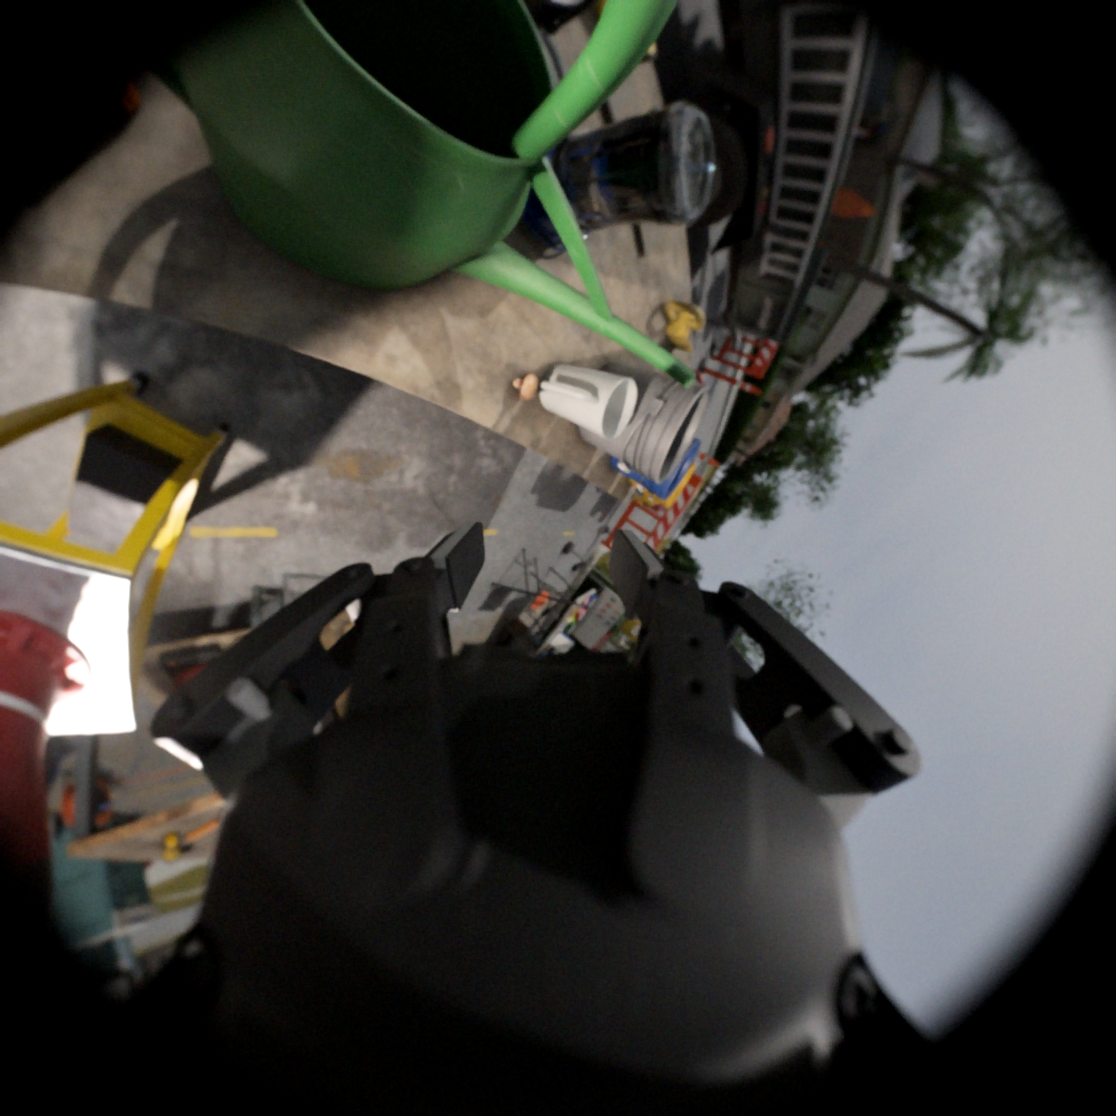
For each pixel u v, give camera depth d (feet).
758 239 1.808
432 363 0.747
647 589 0.219
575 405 1.117
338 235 0.164
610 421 1.308
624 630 12.531
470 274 0.463
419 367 0.723
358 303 0.429
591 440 1.774
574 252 0.329
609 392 0.967
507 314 0.794
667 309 1.362
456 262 0.358
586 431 1.704
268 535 2.060
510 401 1.152
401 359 0.655
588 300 0.531
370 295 0.435
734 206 1.294
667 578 0.195
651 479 1.709
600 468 2.492
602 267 0.854
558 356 1.149
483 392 1.005
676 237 0.897
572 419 1.237
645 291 1.160
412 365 0.699
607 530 13.683
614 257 0.836
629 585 0.257
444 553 0.225
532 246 0.604
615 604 13.111
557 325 0.993
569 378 1.088
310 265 0.244
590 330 1.151
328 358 0.478
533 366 1.091
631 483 3.515
